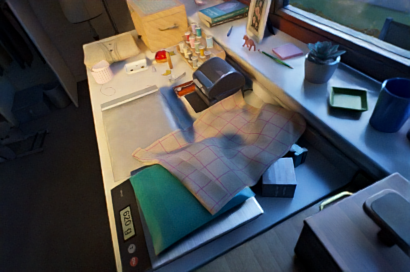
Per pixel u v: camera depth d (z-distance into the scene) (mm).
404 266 325
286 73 745
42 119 2481
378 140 522
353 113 588
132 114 777
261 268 472
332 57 651
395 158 485
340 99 621
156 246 463
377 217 332
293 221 528
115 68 1141
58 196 1766
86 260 1414
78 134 2236
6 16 2301
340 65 738
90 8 2148
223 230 489
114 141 711
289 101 670
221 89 757
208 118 782
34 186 1863
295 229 515
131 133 717
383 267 327
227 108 812
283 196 565
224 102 796
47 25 2480
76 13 2107
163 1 1175
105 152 754
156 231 470
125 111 794
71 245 1490
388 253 338
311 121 614
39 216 1667
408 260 329
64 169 1948
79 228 1564
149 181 544
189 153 584
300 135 635
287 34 926
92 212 1635
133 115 774
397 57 606
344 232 365
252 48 886
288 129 649
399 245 311
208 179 519
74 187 1805
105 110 823
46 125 2399
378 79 655
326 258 365
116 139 714
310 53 689
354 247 349
